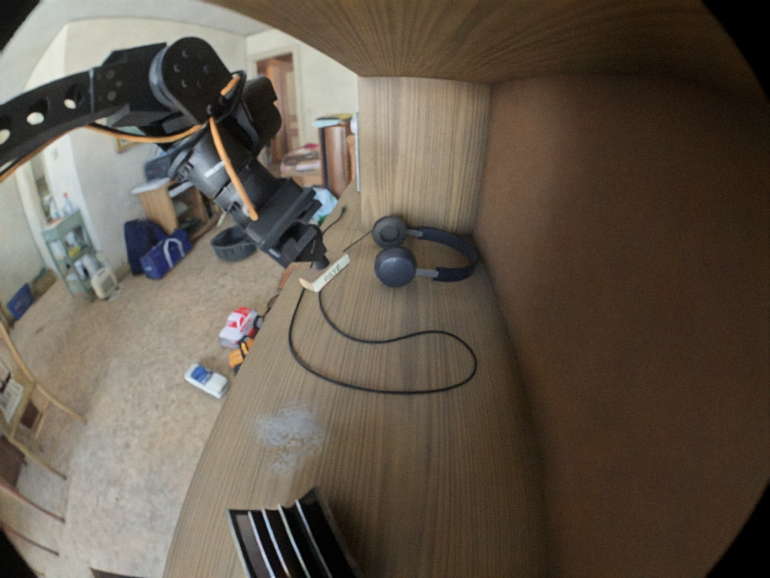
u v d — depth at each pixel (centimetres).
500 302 38.9
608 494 9.8
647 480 7.0
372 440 24.2
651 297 10.5
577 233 19.2
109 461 69.6
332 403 27.6
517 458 21.2
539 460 20.5
